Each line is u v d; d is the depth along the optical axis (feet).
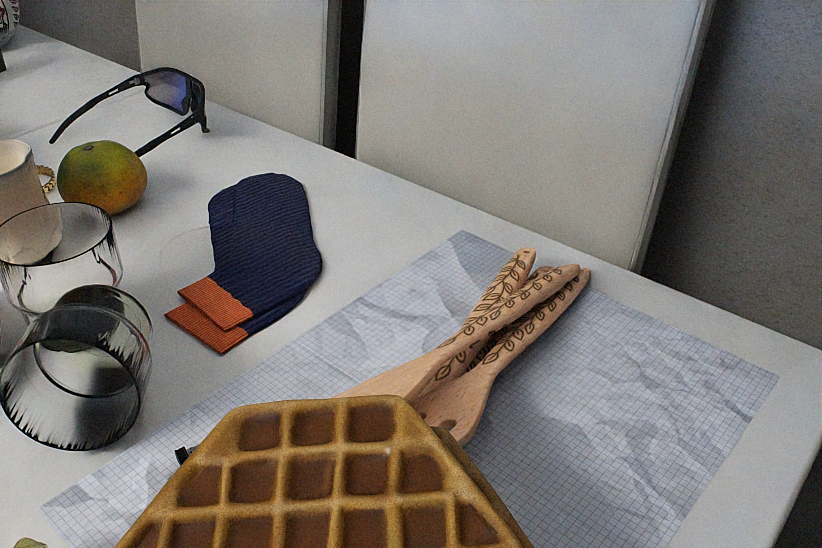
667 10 2.702
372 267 2.184
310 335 1.937
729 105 3.115
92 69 3.385
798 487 1.575
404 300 2.058
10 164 2.155
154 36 4.611
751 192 3.223
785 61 2.898
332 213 2.418
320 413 1.295
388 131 3.740
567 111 3.077
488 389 1.618
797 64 2.875
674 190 3.450
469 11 3.207
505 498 1.539
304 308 2.030
